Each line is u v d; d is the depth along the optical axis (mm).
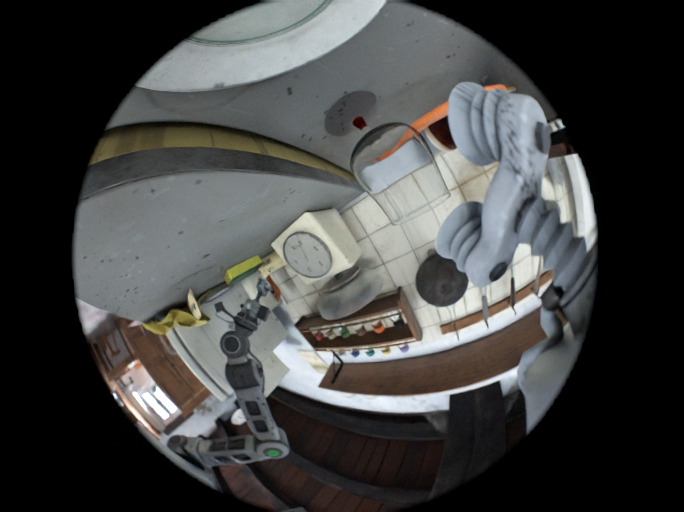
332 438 872
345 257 312
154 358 807
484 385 412
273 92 67
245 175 92
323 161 244
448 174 304
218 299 554
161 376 741
